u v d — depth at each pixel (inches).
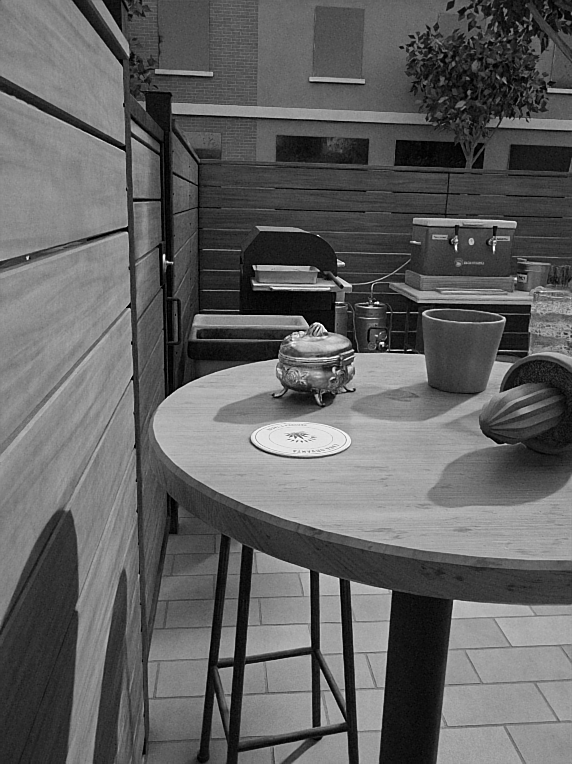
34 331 25.37
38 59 25.81
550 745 65.24
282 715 68.02
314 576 58.55
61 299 29.57
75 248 32.99
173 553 98.40
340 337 32.69
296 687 71.99
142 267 68.76
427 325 34.04
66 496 30.62
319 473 23.59
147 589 74.14
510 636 81.61
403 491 22.32
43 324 26.63
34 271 25.34
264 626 82.13
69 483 31.21
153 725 66.24
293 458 24.90
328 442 26.38
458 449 26.32
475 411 31.27
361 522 20.06
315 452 25.29
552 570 18.10
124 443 48.55
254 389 33.82
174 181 96.79
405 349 192.99
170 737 64.83
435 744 34.08
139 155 66.06
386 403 32.11
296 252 138.44
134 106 59.33
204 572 93.62
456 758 63.37
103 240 40.24
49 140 27.47
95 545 37.62
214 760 62.32
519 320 203.64
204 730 61.04
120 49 44.05
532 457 25.70
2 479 21.74
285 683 72.54
